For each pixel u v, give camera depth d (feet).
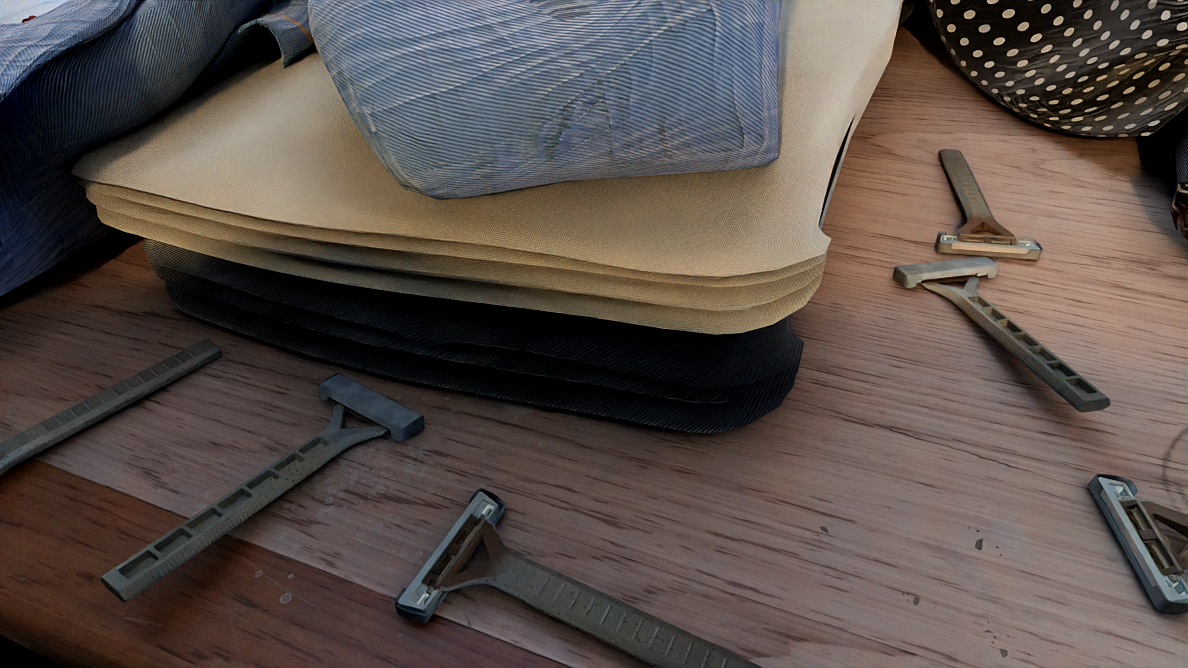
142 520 0.735
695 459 0.775
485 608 0.652
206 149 0.867
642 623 0.614
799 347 0.793
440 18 0.617
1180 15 1.133
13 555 0.708
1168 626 0.624
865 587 0.658
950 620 0.633
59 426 0.800
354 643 0.632
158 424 0.832
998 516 0.712
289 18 1.084
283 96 0.997
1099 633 0.621
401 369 0.847
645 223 0.674
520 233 0.672
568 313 0.699
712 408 0.776
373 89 0.596
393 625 0.644
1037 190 1.176
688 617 0.641
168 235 0.881
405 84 0.589
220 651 0.630
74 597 0.672
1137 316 0.934
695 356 0.744
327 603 0.661
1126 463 0.757
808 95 0.860
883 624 0.632
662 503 0.733
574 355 0.752
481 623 0.641
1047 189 1.178
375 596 0.666
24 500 0.757
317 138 0.854
